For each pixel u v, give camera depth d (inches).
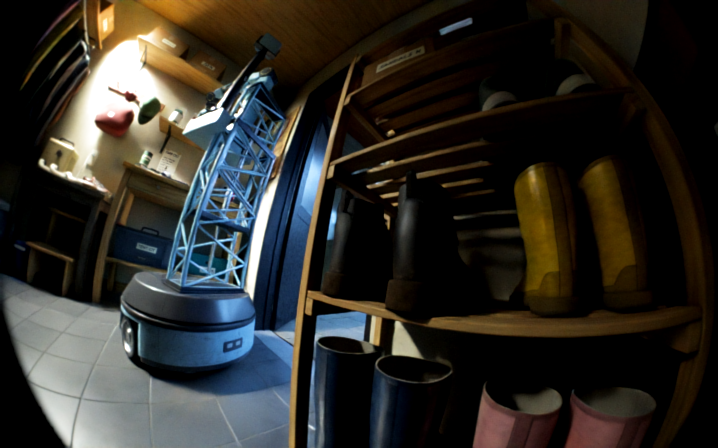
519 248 14.61
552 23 6.48
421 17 36.48
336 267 11.31
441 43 16.53
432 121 19.32
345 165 14.71
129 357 11.76
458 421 12.14
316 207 14.25
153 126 37.45
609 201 5.08
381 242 13.87
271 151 37.30
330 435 7.95
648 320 2.22
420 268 8.04
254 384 19.68
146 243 29.79
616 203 4.77
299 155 56.71
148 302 14.77
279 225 49.93
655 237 6.46
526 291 8.39
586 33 4.65
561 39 6.68
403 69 13.75
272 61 60.68
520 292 9.10
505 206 16.36
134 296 14.36
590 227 6.41
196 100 48.37
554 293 5.81
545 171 6.98
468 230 18.07
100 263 19.46
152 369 13.01
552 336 4.37
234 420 12.02
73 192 14.80
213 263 44.52
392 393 6.64
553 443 6.38
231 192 32.42
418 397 6.32
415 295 7.53
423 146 11.47
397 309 7.71
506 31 8.53
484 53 10.76
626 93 3.57
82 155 19.69
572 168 10.00
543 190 6.96
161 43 28.14
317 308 11.94
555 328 4.40
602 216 5.48
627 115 3.96
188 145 47.83
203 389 14.65
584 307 6.42
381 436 6.14
